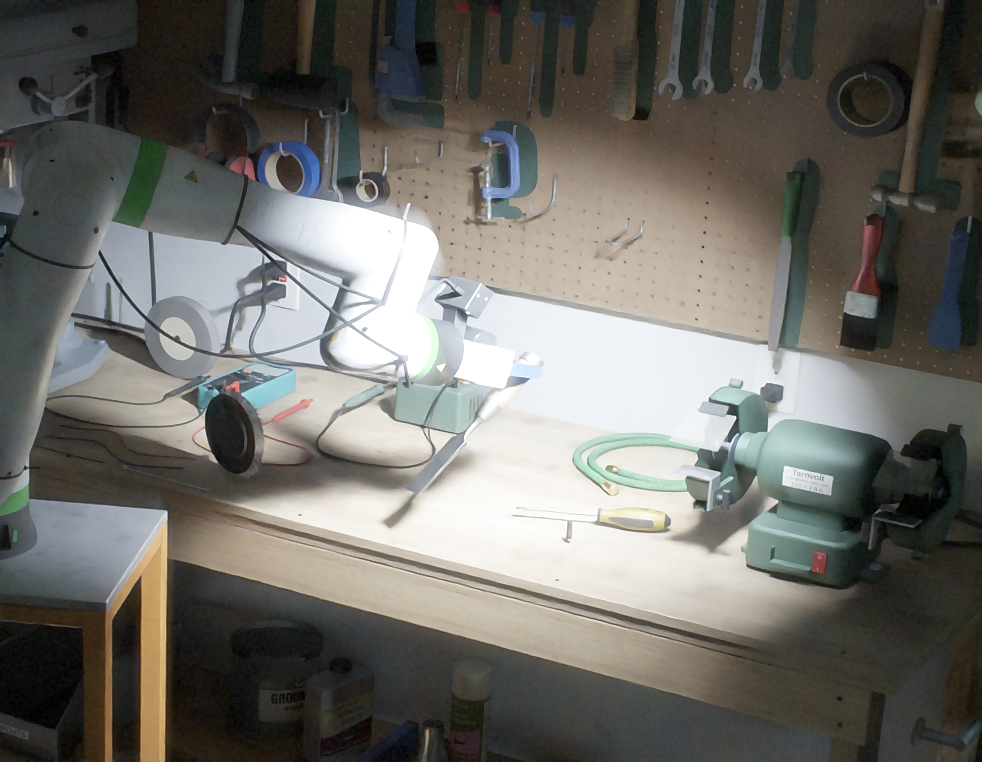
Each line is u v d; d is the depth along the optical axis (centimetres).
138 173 310.6
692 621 322.9
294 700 421.6
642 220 378.4
